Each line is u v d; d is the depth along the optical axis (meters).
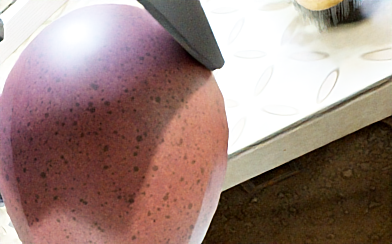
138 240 0.081
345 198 0.981
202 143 0.080
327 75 0.239
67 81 0.076
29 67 0.083
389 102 0.237
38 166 0.080
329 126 0.251
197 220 0.086
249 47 0.283
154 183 0.077
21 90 0.082
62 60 0.078
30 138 0.080
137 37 0.078
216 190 0.088
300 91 0.247
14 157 0.084
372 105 0.238
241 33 0.292
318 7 0.229
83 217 0.079
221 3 0.316
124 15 0.082
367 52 0.230
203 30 0.069
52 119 0.077
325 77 0.240
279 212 1.074
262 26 0.283
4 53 0.514
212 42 0.074
